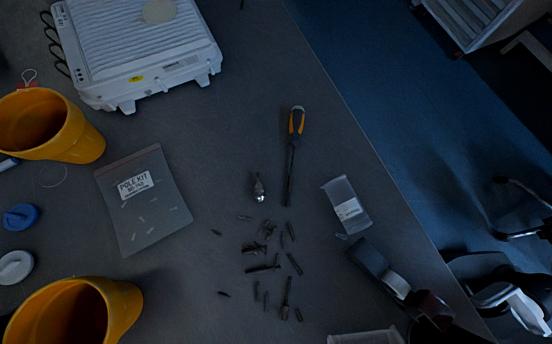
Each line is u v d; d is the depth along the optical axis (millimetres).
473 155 1507
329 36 1798
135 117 569
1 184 508
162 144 548
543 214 1396
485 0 1441
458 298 462
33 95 447
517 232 1259
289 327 437
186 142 552
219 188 518
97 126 558
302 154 550
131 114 571
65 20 546
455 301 460
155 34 526
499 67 1742
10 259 450
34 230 480
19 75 596
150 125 563
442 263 482
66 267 460
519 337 725
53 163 526
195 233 486
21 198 500
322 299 454
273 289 457
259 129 568
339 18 1862
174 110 578
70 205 497
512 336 741
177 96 592
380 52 1762
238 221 497
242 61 633
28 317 339
